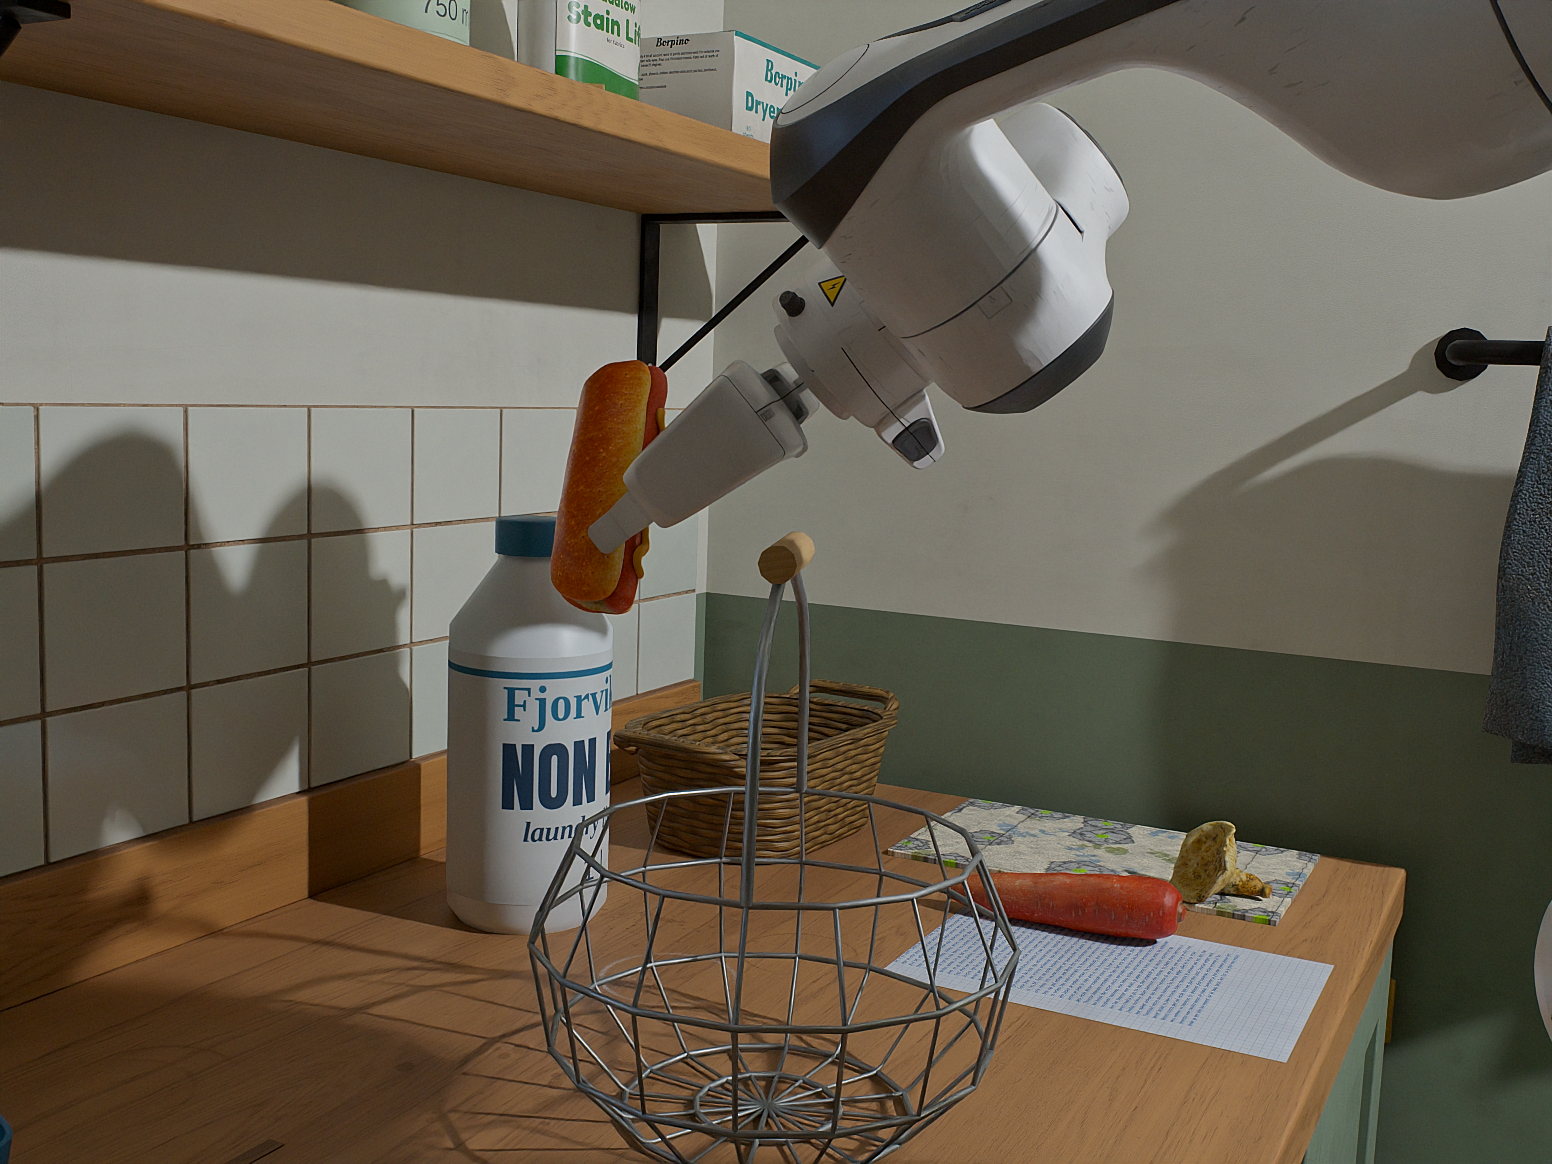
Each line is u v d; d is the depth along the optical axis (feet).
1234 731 4.210
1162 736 4.302
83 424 2.832
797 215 2.296
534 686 3.153
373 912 3.341
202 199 3.057
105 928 2.941
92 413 2.847
